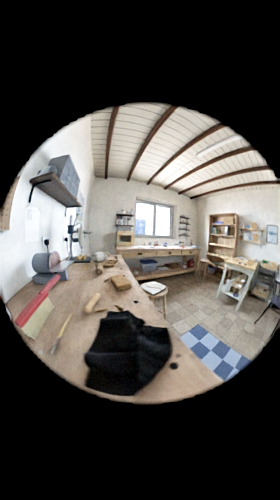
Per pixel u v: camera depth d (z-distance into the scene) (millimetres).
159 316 242
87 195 1462
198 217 3145
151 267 2285
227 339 563
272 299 421
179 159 1171
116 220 2197
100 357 88
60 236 680
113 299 310
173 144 814
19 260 183
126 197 2163
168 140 742
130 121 387
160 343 147
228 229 1977
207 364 359
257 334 346
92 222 1982
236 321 772
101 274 515
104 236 2161
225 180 1336
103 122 315
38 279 259
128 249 1743
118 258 917
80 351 96
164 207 2867
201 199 2861
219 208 2265
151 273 2215
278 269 695
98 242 2131
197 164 1182
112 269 611
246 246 1609
